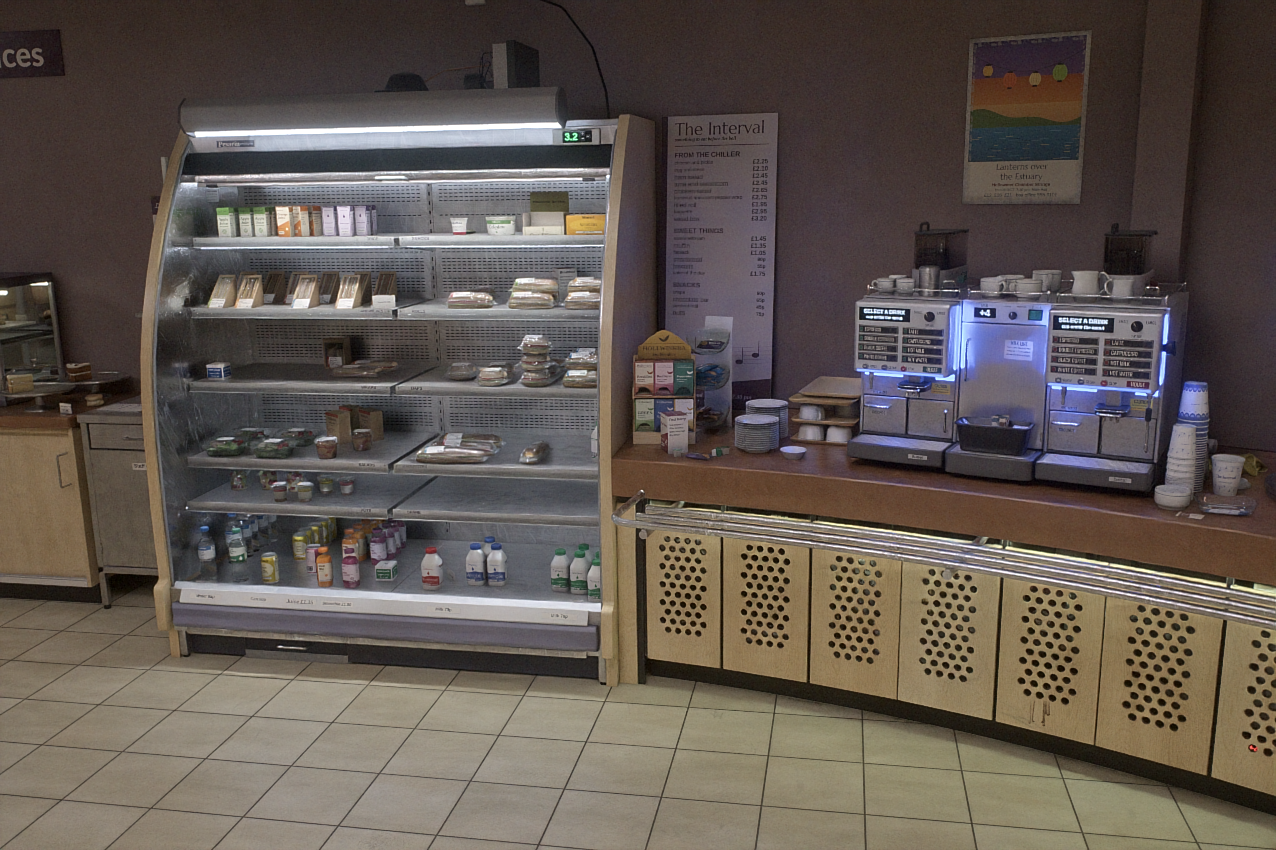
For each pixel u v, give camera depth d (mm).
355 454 4476
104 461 4826
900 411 3774
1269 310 3791
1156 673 3287
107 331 5376
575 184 4514
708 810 3321
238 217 4579
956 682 3640
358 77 4889
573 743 3730
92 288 5342
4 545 5055
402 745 3735
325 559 4377
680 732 3792
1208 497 3339
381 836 3216
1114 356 3296
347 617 4221
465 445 4405
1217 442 3961
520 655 4228
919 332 3577
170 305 4329
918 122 4286
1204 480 3523
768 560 3954
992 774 3494
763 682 4067
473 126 3998
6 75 5183
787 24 4410
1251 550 3014
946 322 3535
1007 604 3505
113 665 4400
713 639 4007
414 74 4453
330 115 4006
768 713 3916
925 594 3635
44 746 3769
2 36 5145
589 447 4528
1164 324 3259
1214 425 3957
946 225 4314
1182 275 3887
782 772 3526
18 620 4876
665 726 3835
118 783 3526
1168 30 3698
